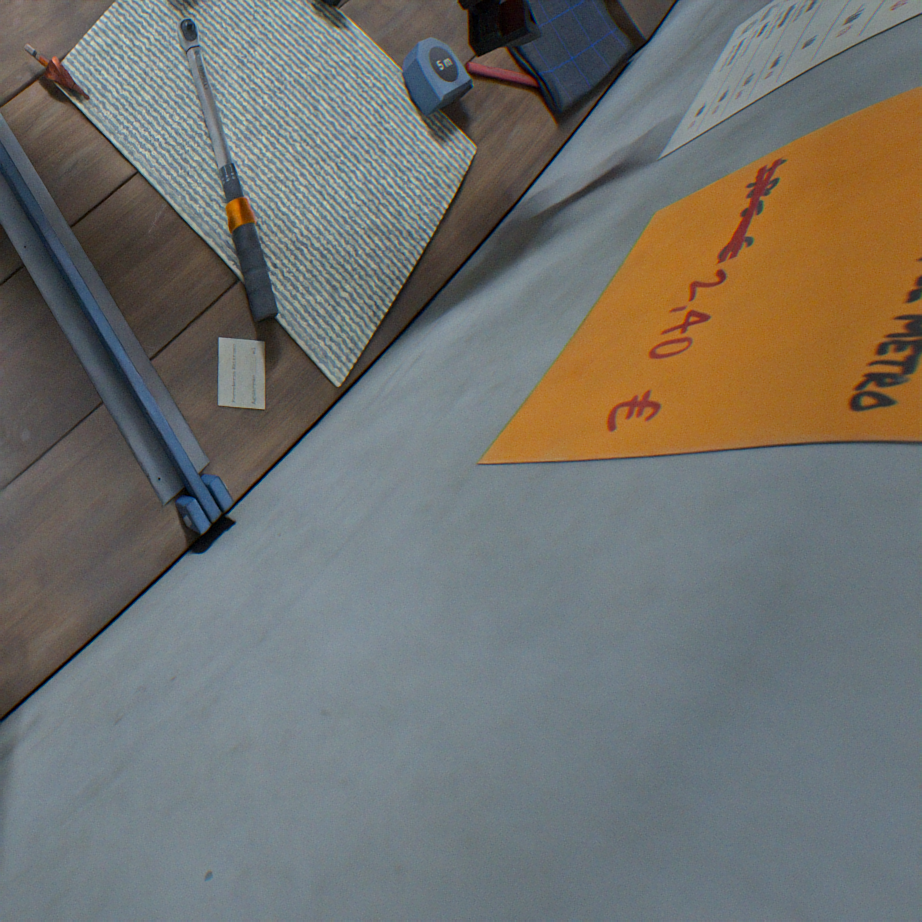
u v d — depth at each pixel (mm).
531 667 147
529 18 393
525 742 129
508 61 634
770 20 319
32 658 498
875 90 180
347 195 589
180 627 388
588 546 163
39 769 351
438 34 640
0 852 290
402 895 121
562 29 635
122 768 282
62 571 515
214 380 553
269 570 357
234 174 569
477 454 269
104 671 421
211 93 596
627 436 183
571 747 116
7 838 299
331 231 580
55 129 612
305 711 216
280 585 328
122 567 515
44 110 617
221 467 534
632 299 249
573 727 120
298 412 545
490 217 589
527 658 151
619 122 491
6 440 541
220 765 227
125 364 510
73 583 513
